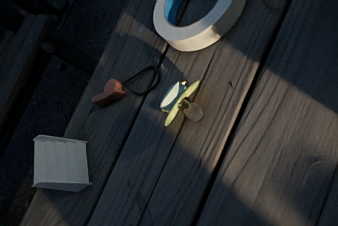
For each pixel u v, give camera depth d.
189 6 0.342
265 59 0.268
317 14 0.243
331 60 0.223
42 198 0.389
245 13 0.288
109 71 0.395
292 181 0.211
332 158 0.201
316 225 0.194
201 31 0.283
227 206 0.234
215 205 0.240
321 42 0.233
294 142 0.219
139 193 0.292
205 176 0.254
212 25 0.278
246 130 0.246
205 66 0.296
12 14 1.267
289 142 0.221
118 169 0.322
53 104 1.990
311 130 0.215
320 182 0.200
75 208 0.343
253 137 0.240
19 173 1.956
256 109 0.247
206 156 0.260
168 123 0.283
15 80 1.126
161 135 0.301
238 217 0.226
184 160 0.273
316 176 0.203
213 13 0.281
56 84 2.065
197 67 0.302
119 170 0.320
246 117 0.250
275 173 0.220
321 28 0.237
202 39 0.291
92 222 0.319
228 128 0.257
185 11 0.343
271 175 0.221
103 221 0.309
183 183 0.265
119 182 0.314
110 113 0.364
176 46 0.316
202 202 0.253
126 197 0.301
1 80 1.214
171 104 0.265
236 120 0.259
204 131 0.270
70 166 0.338
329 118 0.210
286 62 0.245
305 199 0.202
